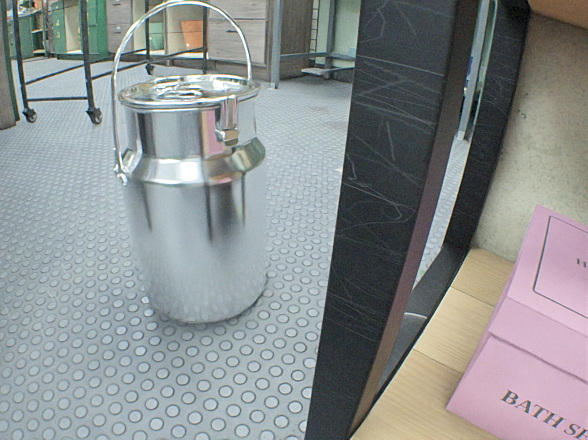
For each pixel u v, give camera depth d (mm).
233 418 429
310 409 274
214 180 431
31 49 5184
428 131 132
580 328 185
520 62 357
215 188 436
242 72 2412
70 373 444
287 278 672
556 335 195
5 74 1308
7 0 6726
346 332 208
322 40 2396
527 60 368
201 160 426
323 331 221
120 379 454
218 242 479
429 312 393
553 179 407
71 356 470
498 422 253
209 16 2284
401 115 137
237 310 564
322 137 1355
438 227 862
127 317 554
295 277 676
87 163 1062
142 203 439
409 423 276
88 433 374
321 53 2283
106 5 3020
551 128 384
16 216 775
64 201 852
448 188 1061
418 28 117
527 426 234
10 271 604
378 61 132
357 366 215
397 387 308
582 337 182
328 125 1494
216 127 417
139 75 2477
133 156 434
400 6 117
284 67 2323
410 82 128
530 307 202
